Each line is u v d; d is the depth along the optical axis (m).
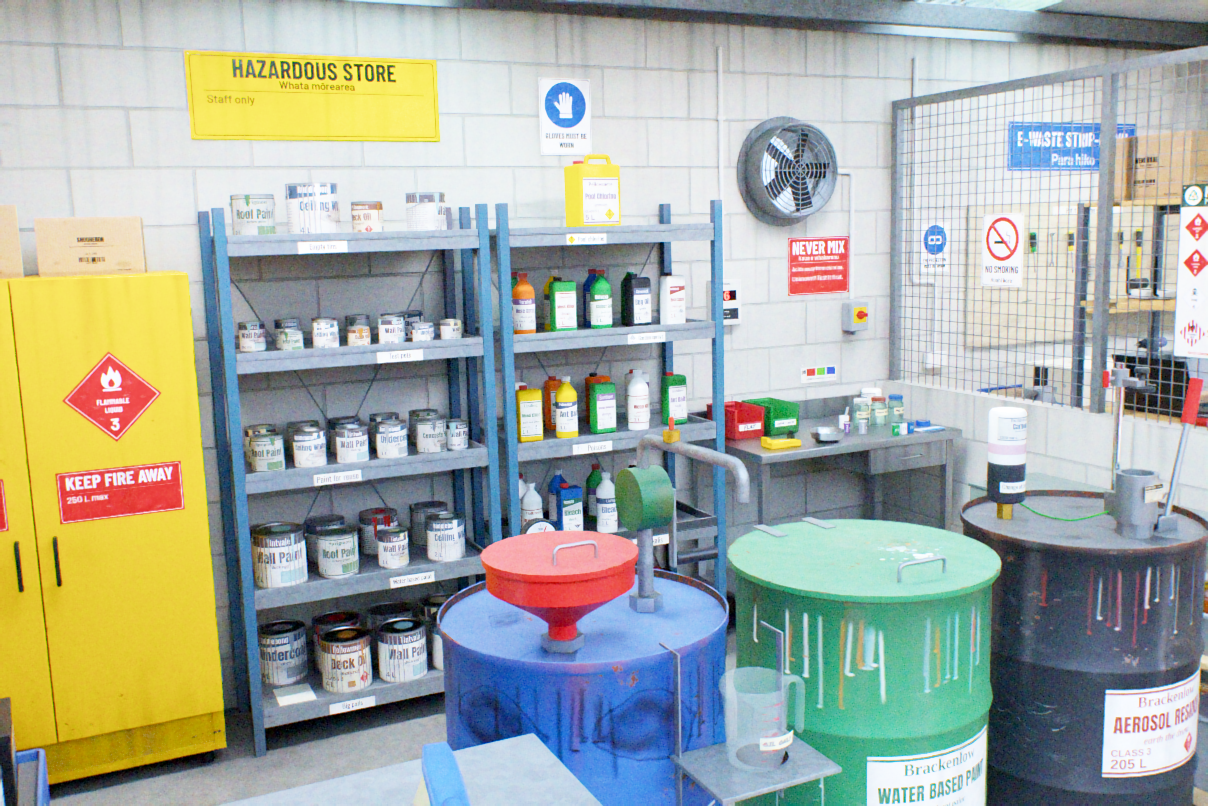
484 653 1.972
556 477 4.503
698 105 4.729
